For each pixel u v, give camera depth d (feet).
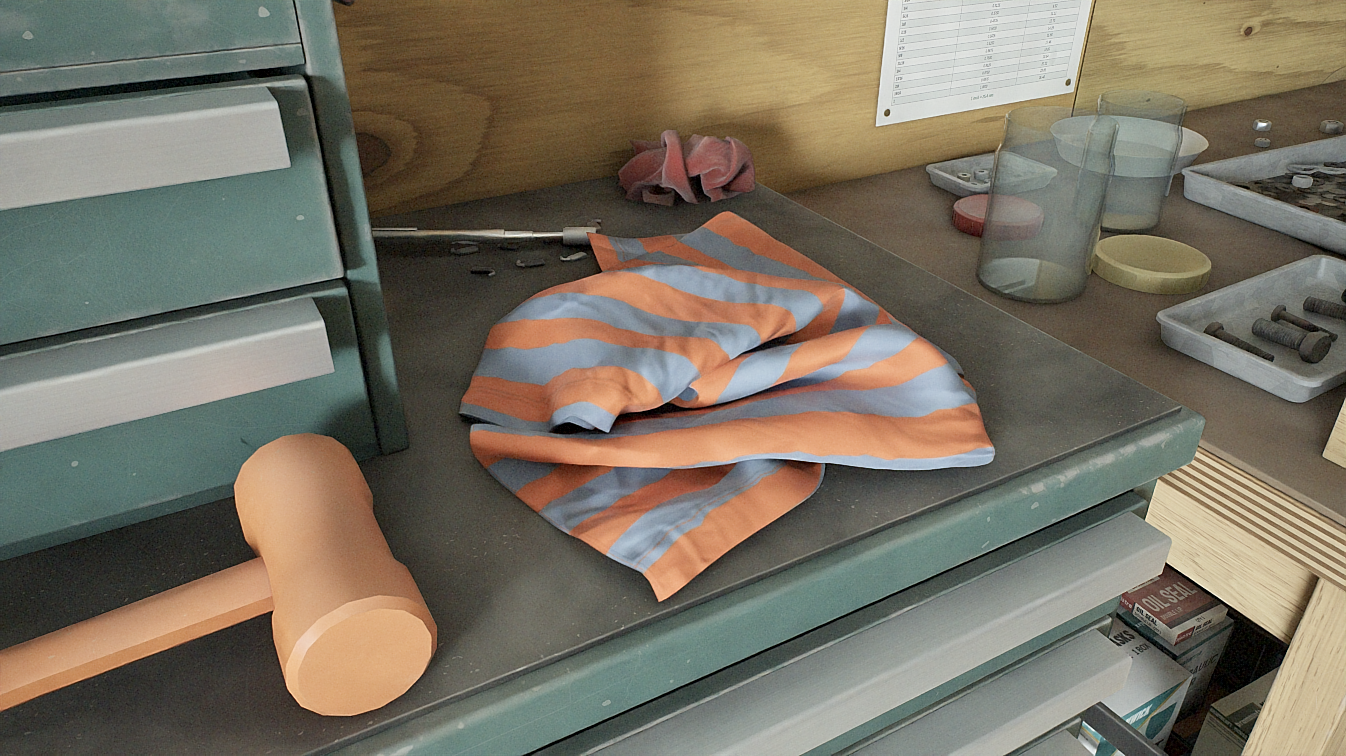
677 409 1.603
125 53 1.107
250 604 1.108
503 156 2.558
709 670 1.261
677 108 2.750
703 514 1.297
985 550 1.466
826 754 1.517
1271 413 1.916
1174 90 3.803
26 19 1.049
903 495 1.422
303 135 1.210
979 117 3.348
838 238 2.293
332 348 1.354
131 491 1.305
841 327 1.736
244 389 1.230
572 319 1.672
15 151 0.998
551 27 2.467
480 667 1.137
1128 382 1.704
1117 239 2.581
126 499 1.306
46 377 1.119
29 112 1.062
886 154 3.214
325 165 1.277
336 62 1.222
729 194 2.558
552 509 1.387
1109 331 2.224
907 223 2.821
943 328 1.887
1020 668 1.710
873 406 1.505
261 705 1.090
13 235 1.105
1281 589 1.920
